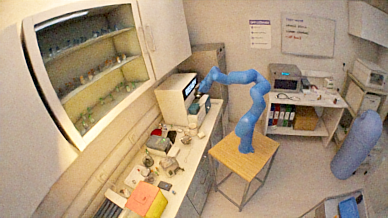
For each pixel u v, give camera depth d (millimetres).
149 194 689
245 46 1936
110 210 690
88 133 529
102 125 607
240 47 1970
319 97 1447
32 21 206
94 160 828
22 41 229
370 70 868
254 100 797
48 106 376
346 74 1409
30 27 207
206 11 1818
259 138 1218
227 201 1518
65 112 419
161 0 923
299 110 1914
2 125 144
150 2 817
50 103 351
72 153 439
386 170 538
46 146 324
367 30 749
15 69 190
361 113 1150
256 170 959
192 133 1336
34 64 266
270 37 1726
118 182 975
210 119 1524
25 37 200
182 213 888
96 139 860
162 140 1175
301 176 1520
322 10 1183
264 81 833
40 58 286
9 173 135
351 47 1214
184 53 1377
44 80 318
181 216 873
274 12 1509
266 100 2039
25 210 141
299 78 1544
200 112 1438
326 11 1160
